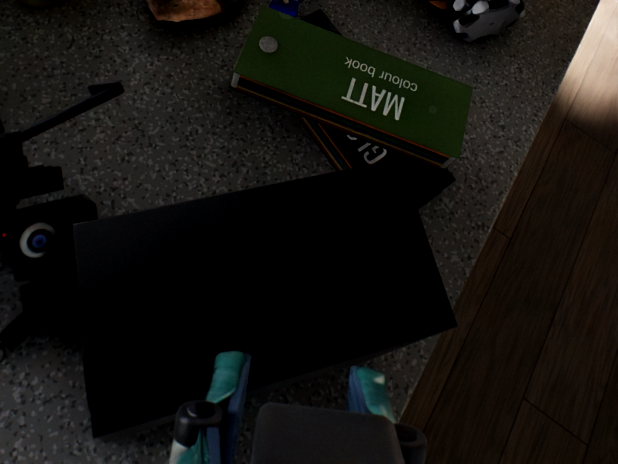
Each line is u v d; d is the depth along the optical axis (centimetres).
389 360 44.7
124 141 48.1
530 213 156.2
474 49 60.3
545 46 62.5
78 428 38.6
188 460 19.7
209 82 52.2
